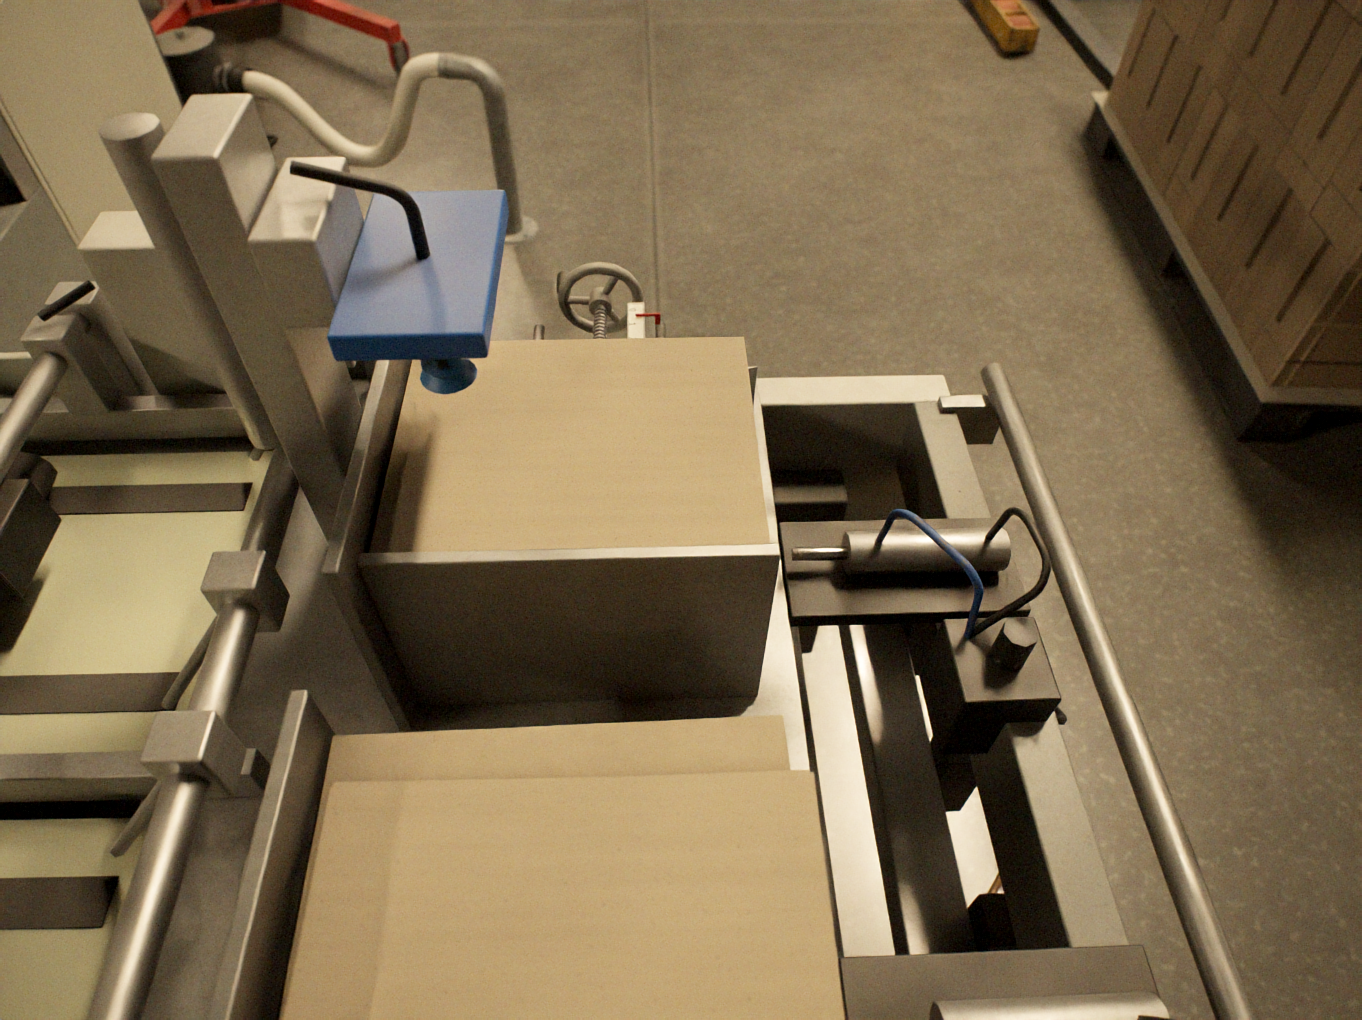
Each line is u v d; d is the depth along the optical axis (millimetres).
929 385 1142
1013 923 837
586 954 513
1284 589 1988
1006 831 851
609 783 577
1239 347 2275
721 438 769
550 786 576
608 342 847
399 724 808
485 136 3218
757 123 3288
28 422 889
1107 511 2128
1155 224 2718
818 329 2545
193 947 706
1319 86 2019
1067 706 1804
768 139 3215
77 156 1347
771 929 522
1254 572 2017
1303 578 2007
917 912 927
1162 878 1590
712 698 848
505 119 2547
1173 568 2023
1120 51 3699
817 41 3729
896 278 2699
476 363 828
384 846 551
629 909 528
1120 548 2058
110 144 543
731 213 2913
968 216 2912
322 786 593
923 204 2955
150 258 905
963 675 831
